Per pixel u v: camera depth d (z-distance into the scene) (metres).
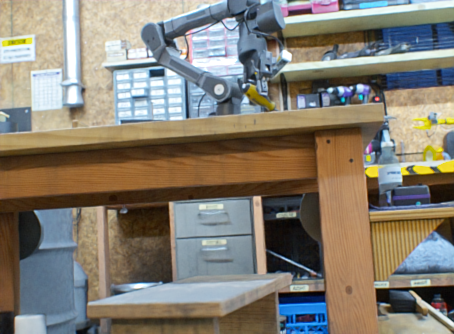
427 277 3.042
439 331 1.297
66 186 1.274
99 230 3.611
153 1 4.142
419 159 3.778
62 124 4.135
